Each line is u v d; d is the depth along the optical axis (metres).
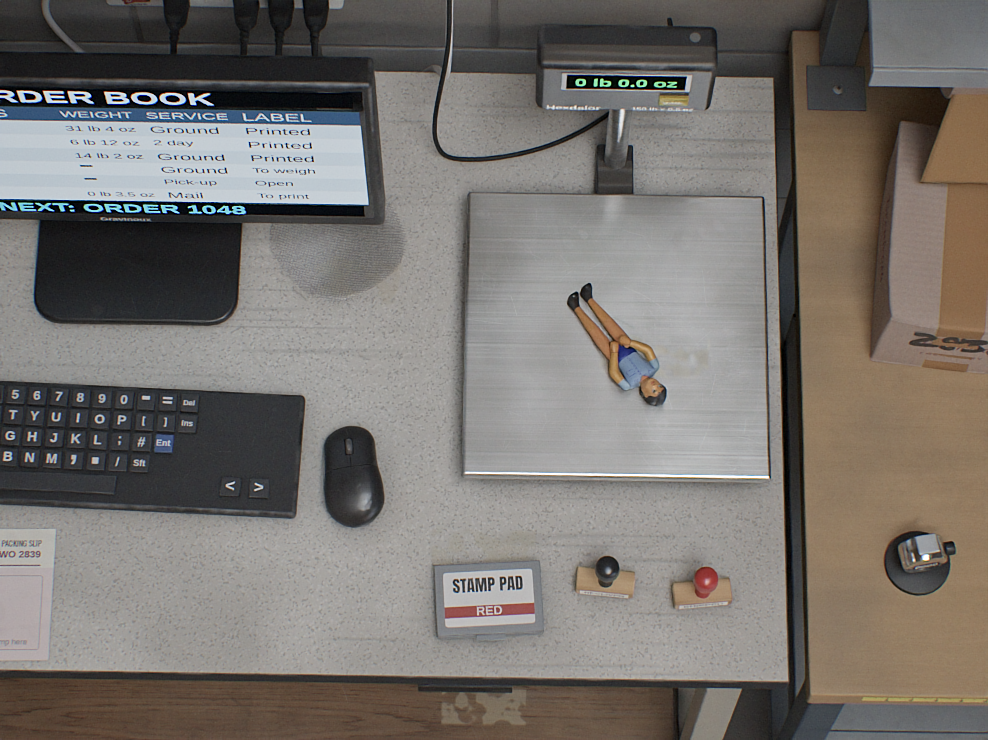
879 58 2.402
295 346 2.834
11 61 2.474
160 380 2.819
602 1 2.949
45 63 2.474
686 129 2.928
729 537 2.763
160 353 2.830
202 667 2.710
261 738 3.393
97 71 2.471
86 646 2.716
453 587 2.722
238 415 2.789
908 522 2.770
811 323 2.848
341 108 2.507
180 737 3.393
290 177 2.655
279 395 2.798
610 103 2.695
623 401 2.756
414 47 3.061
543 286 2.801
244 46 2.857
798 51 2.963
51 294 2.840
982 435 2.804
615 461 2.733
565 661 2.715
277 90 2.476
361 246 2.875
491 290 2.799
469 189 2.900
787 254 3.344
